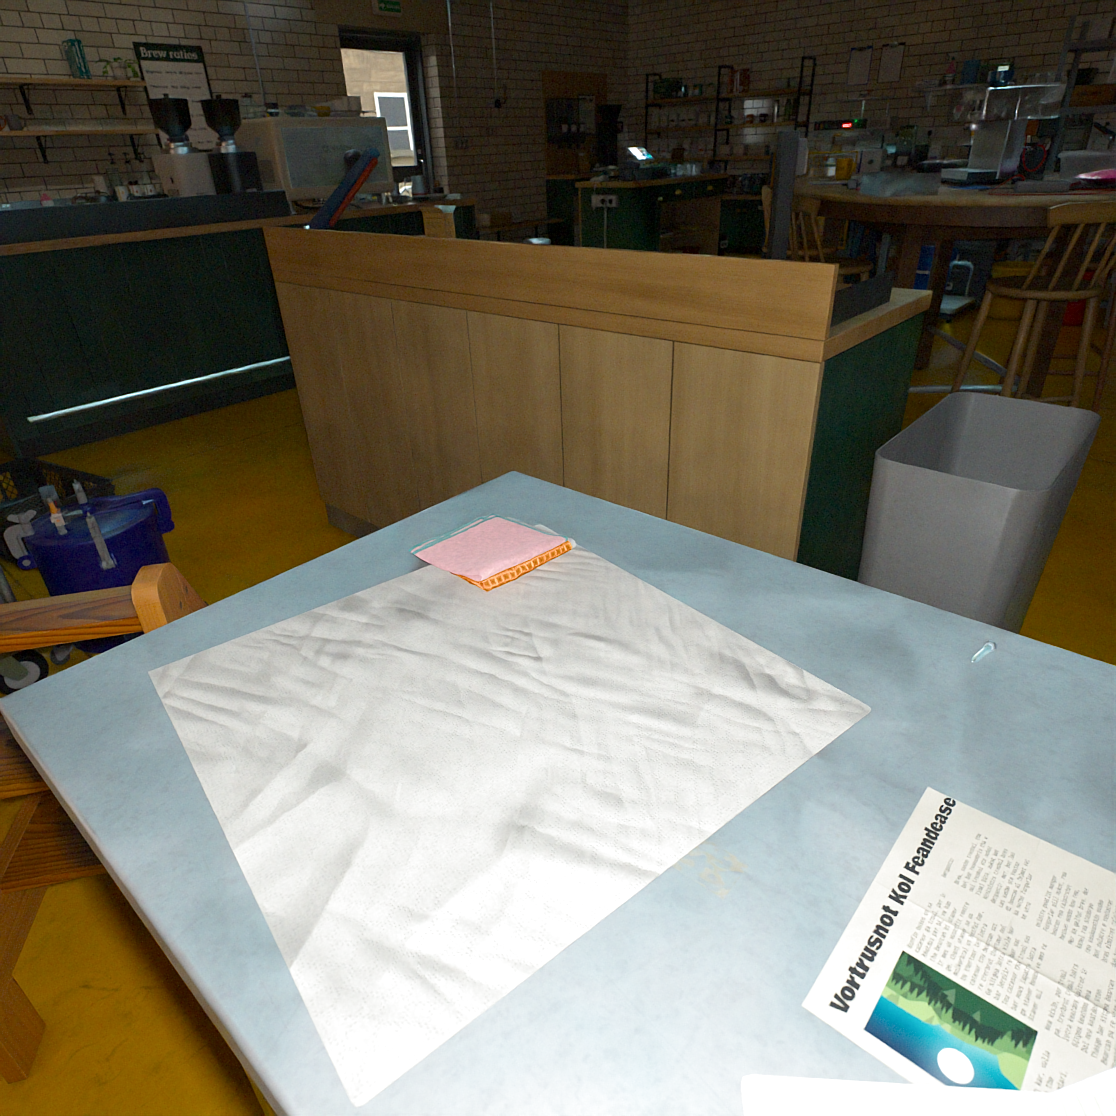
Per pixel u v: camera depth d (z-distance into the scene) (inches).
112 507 76.89
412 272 73.28
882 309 56.56
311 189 162.63
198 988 13.84
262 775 18.33
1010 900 14.66
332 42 253.72
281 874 15.78
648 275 55.51
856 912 14.55
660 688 20.69
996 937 14.00
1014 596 50.76
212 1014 13.88
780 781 17.61
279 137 154.24
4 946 43.49
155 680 21.88
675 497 62.14
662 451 61.15
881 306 57.55
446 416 78.69
